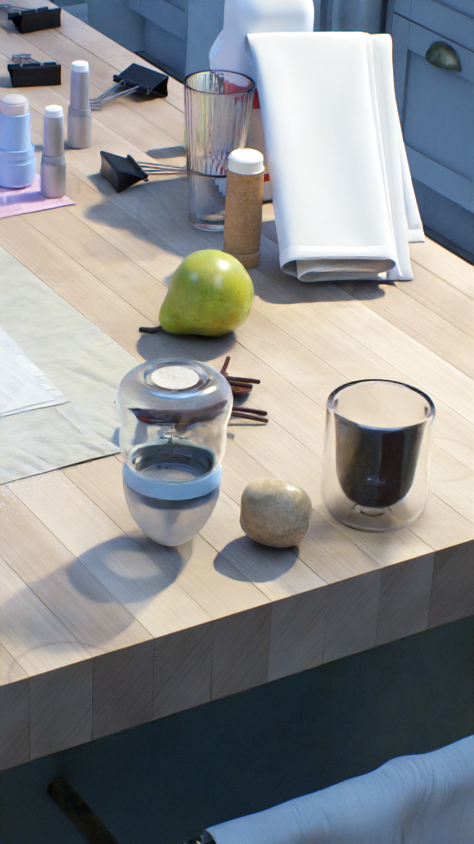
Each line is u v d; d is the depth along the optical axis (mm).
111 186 1982
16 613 1361
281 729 1540
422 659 1590
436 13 3933
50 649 1328
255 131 1925
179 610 1372
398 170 1851
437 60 3918
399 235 1833
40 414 1588
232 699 1499
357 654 1548
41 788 1438
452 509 1497
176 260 1844
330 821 1420
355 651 1450
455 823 1501
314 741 1565
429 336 1735
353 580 1418
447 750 1480
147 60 5003
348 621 1433
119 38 5006
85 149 2060
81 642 1336
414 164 4099
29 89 2198
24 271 1808
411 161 4105
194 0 4574
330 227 1796
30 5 2438
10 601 1373
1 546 1430
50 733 1332
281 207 1797
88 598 1380
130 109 2160
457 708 1637
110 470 1524
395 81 4092
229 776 1533
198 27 4585
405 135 4117
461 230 4111
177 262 1840
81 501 1485
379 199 1812
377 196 1812
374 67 1883
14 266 1816
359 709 1576
